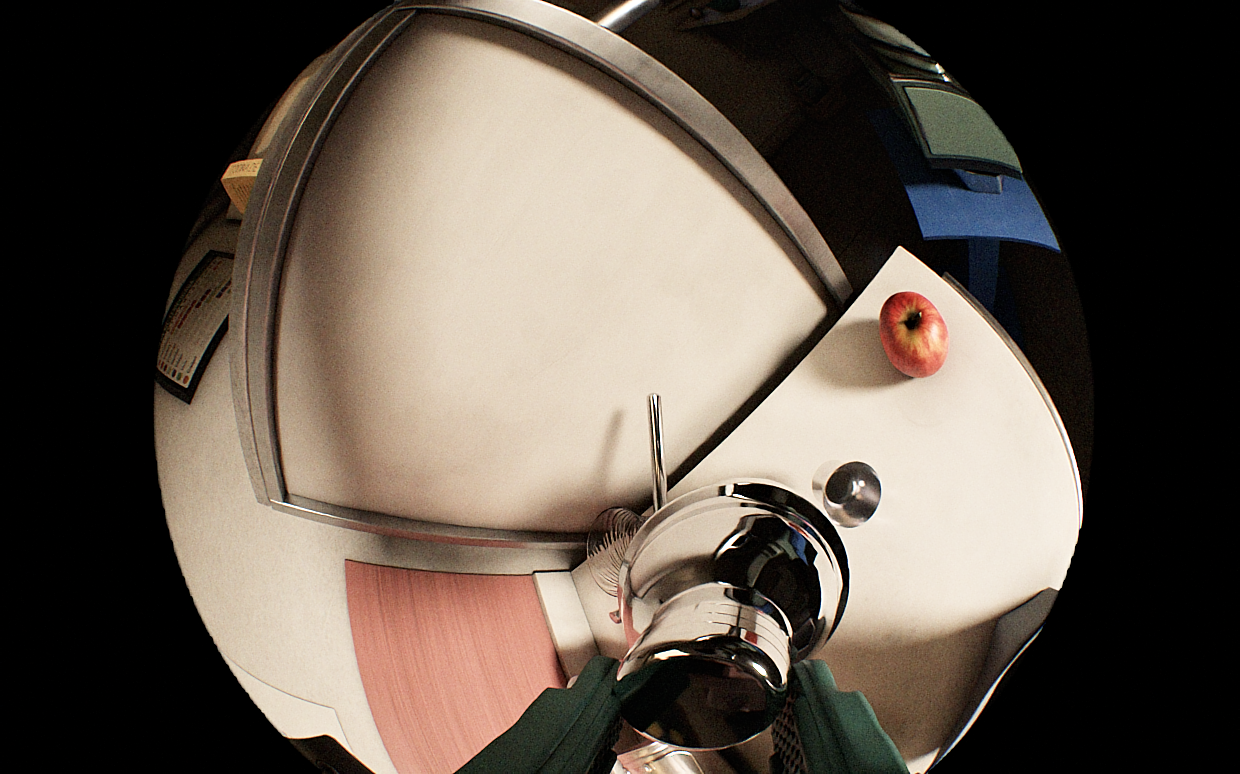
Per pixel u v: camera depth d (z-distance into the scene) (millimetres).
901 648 170
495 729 259
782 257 258
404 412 241
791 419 315
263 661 106
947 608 151
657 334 278
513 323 227
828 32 669
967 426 180
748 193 206
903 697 140
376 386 214
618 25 89
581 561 554
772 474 318
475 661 322
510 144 141
